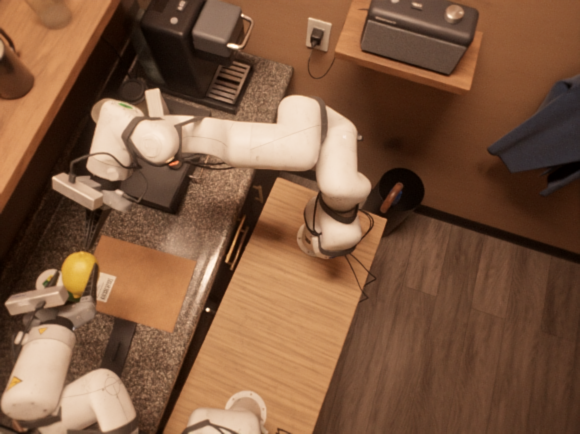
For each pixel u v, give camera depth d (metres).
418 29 0.884
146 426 1.066
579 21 0.919
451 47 0.894
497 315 2.056
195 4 1.068
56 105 0.808
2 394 1.082
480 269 2.122
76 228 1.215
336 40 1.216
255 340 1.277
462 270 2.118
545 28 0.962
